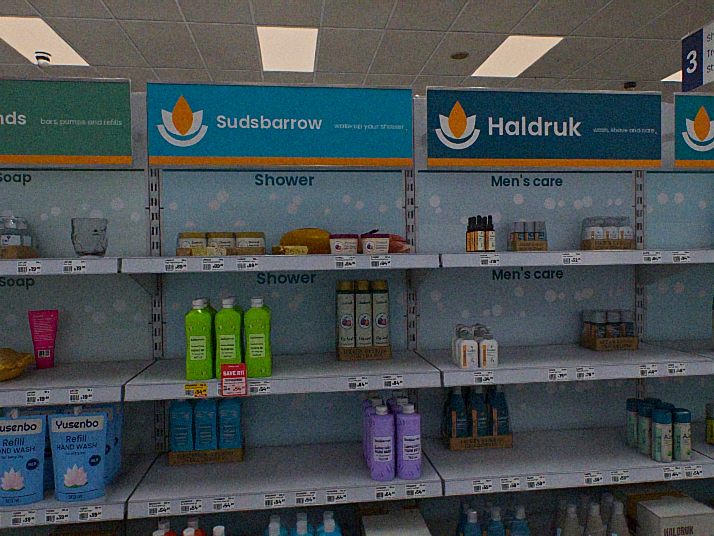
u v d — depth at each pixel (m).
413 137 1.986
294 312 1.943
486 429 1.885
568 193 2.060
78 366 1.780
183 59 5.748
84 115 1.690
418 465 1.632
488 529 1.635
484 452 1.843
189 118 1.729
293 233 1.774
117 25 4.906
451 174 2.003
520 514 1.633
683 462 1.729
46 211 1.833
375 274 1.976
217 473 1.697
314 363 1.766
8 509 1.469
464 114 1.839
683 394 2.137
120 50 5.483
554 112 1.878
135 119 1.862
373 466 1.625
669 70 6.337
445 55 5.749
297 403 1.951
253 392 1.535
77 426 1.530
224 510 1.531
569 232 2.064
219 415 1.796
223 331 1.548
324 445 1.937
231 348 1.552
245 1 4.489
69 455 1.516
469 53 5.705
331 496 1.571
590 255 1.654
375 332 1.827
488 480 1.631
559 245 2.061
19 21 4.782
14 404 1.457
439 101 1.827
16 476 1.494
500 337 2.040
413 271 1.933
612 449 1.853
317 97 1.777
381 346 1.818
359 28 5.028
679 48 5.665
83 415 1.539
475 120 1.844
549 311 2.062
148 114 1.713
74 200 1.843
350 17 4.811
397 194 1.980
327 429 1.967
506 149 1.860
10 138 1.665
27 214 1.826
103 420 1.545
